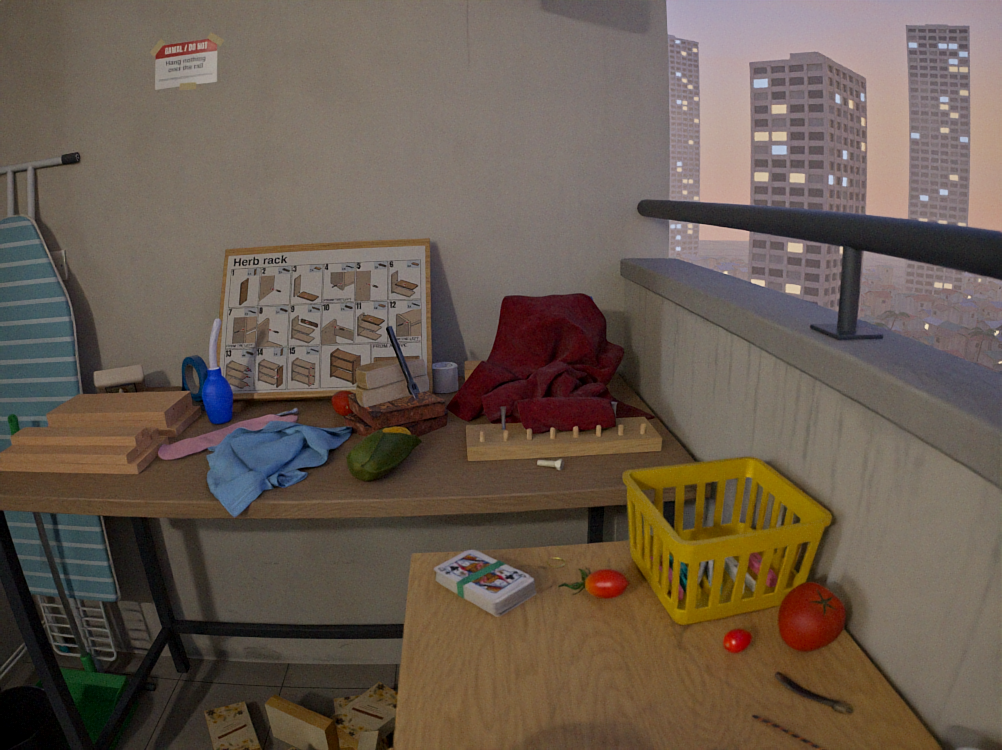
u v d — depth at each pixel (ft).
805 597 1.703
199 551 4.969
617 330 4.782
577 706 1.586
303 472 3.018
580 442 3.248
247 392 4.034
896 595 1.597
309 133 4.232
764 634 1.823
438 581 2.167
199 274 4.408
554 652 1.814
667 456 3.226
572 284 4.666
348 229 4.430
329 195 4.357
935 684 1.365
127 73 3.965
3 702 3.476
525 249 4.573
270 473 2.959
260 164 4.254
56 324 4.087
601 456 3.252
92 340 4.445
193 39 3.962
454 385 4.347
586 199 4.517
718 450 3.021
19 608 2.931
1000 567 1.185
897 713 1.398
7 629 4.634
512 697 1.629
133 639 5.158
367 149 4.300
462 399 3.773
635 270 4.243
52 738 3.308
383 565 5.125
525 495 2.866
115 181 4.163
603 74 4.295
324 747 4.180
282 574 5.079
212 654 5.249
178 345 4.524
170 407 3.576
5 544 2.857
